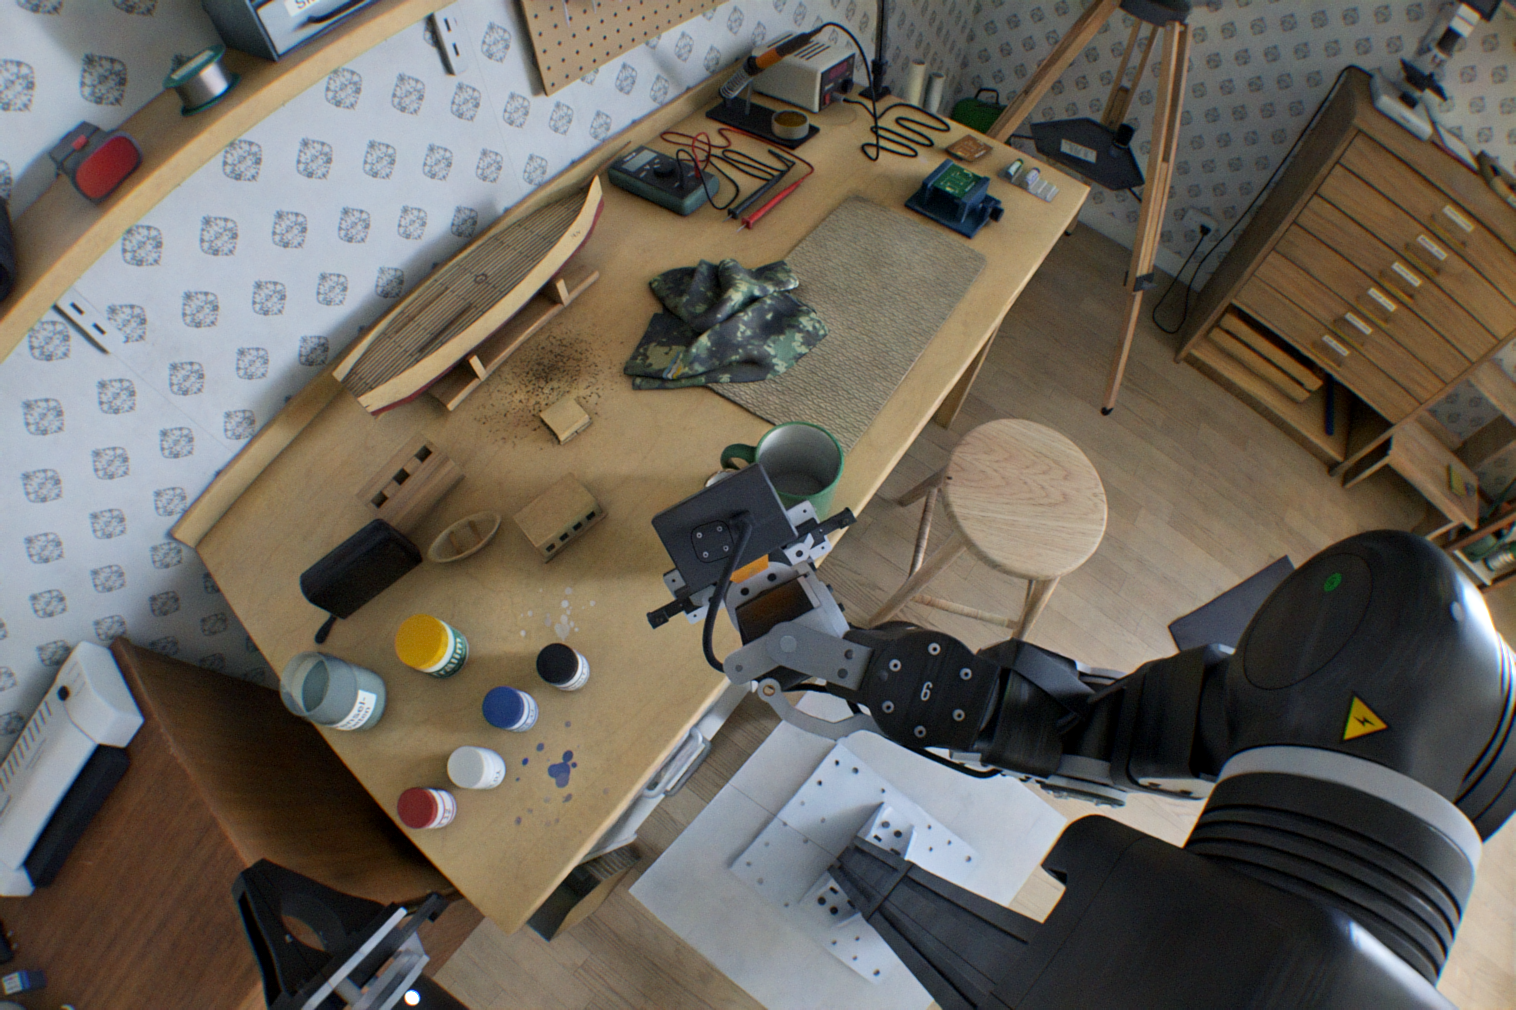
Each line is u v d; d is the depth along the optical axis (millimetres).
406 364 635
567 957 1077
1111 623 1348
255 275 553
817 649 336
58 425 427
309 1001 196
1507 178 803
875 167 883
